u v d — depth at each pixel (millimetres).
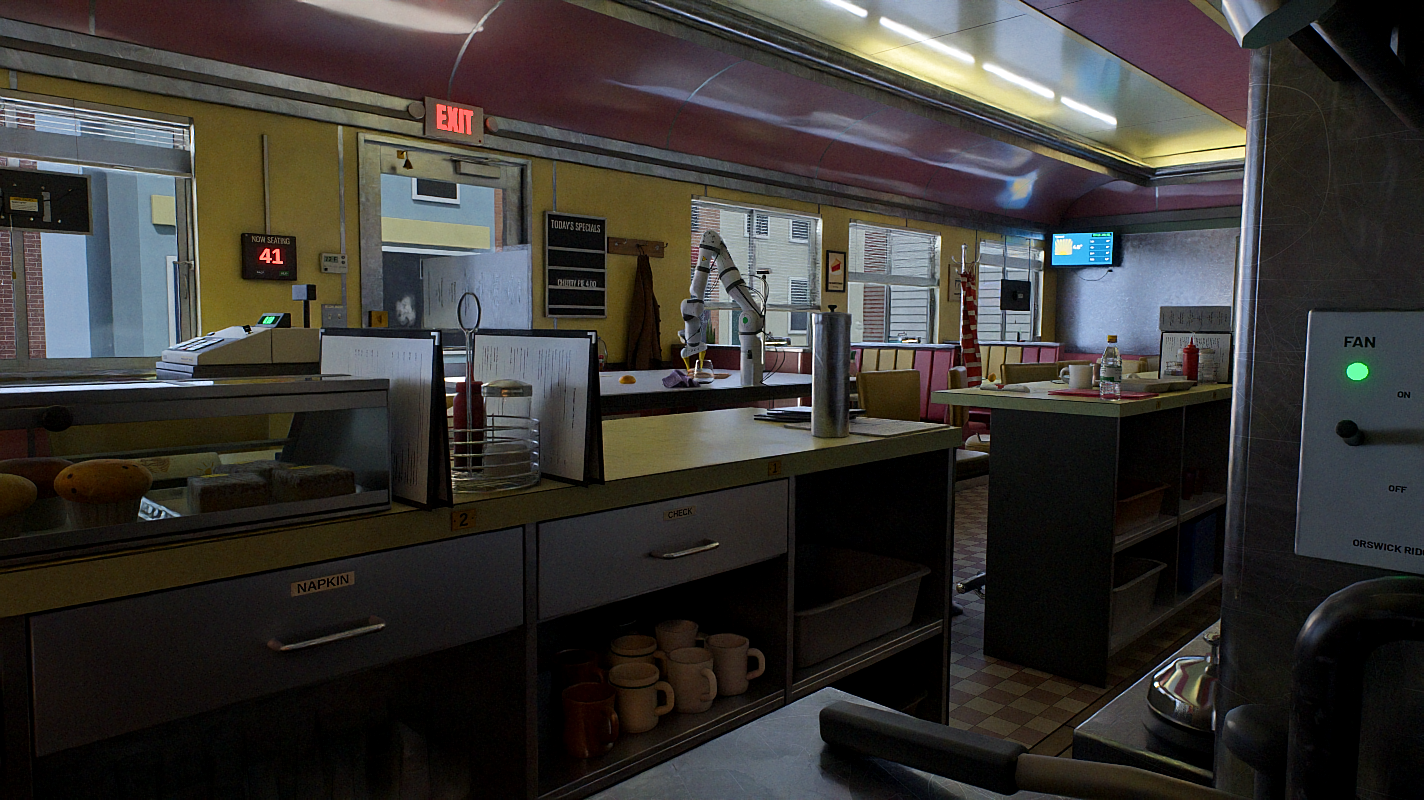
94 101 3573
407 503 1187
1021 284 9286
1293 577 488
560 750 1497
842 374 1933
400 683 1594
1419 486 416
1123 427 3525
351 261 4340
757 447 1778
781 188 6512
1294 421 484
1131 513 3123
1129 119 7452
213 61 3834
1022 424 3116
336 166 4262
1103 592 2951
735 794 543
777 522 1706
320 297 4245
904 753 562
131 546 945
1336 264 468
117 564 929
